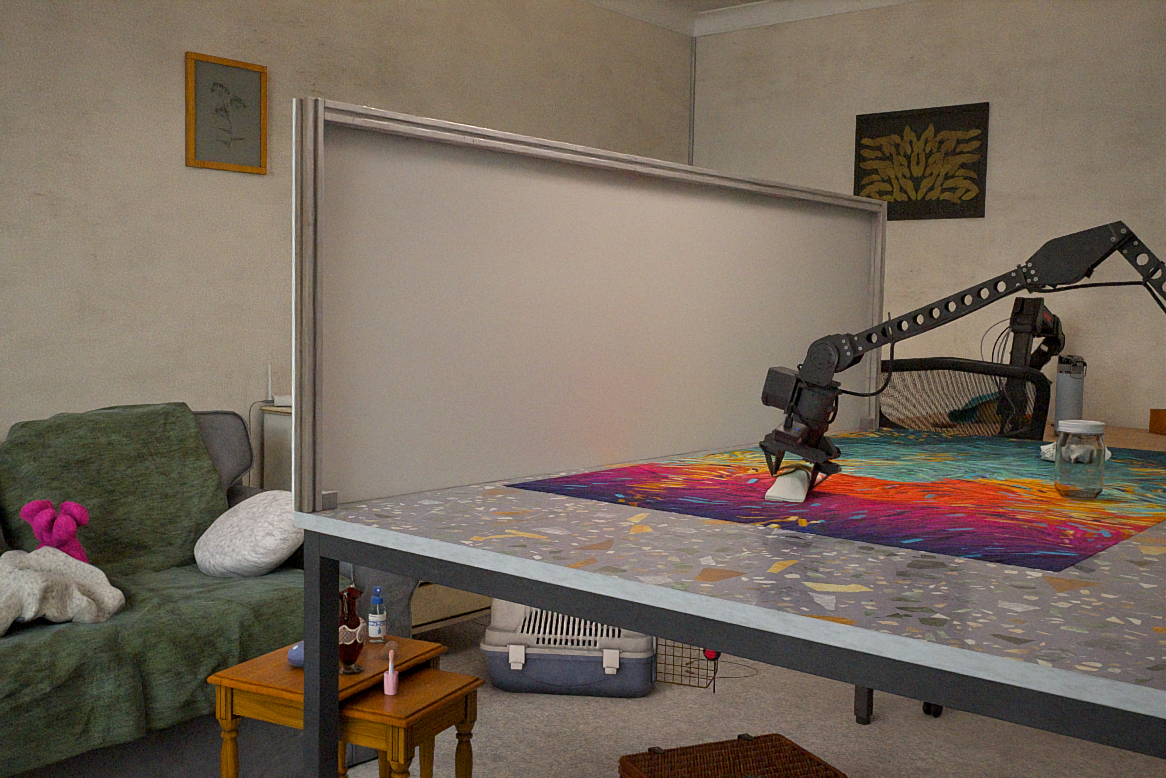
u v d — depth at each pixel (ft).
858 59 15.298
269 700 6.894
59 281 10.155
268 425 11.651
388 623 9.495
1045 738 10.295
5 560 8.255
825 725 10.512
